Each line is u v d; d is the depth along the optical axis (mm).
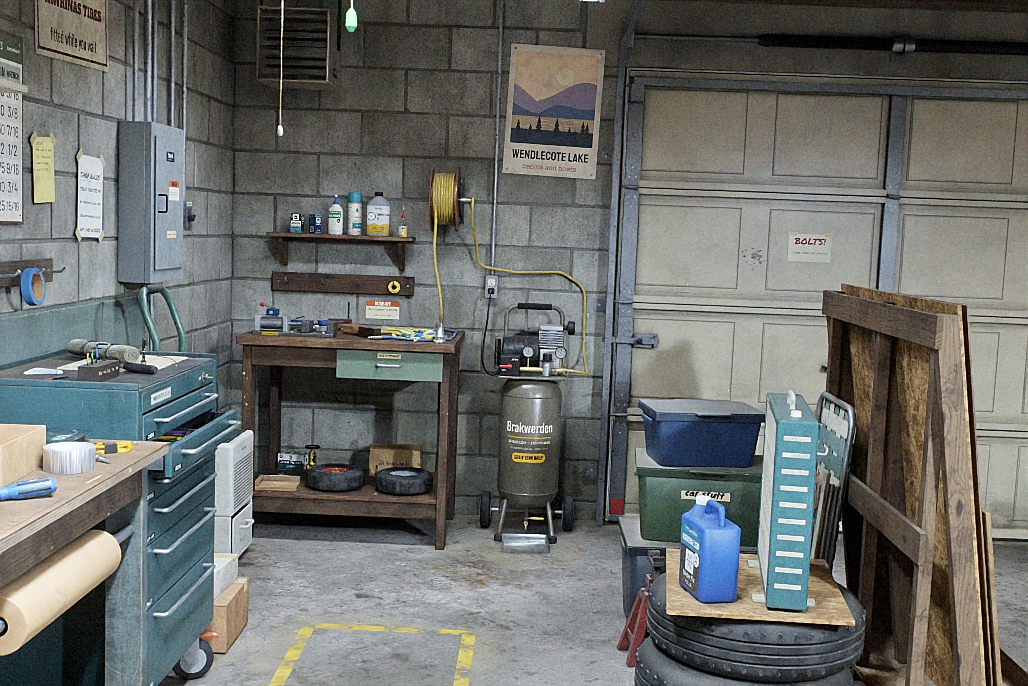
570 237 5450
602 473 5444
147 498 2882
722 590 3165
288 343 4869
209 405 3398
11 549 2032
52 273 3428
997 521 5509
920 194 5330
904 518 3202
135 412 2794
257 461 5600
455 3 5356
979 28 5302
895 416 3607
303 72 5024
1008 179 5344
